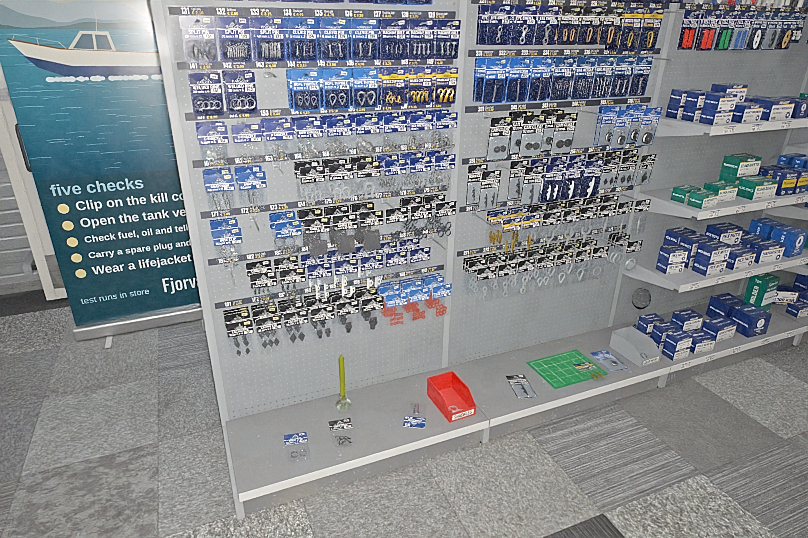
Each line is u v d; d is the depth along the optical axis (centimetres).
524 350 262.0
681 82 237.0
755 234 274.4
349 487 202.1
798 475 208.9
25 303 334.3
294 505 194.3
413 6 178.7
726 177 250.9
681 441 225.8
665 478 207.1
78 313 290.8
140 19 249.9
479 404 224.2
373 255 196.2
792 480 206.6
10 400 247.7
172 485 202.4
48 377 264.1
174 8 152.7
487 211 221.1
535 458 216.3
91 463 212.4
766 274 288.7
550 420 235.5
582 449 221.1
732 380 265.4
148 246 291.3
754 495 199.8
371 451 198.9
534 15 186.8
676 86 236.8
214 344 198.8
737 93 228.9
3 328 306.5
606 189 244.3
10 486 201.5
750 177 245.5
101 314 295.8
